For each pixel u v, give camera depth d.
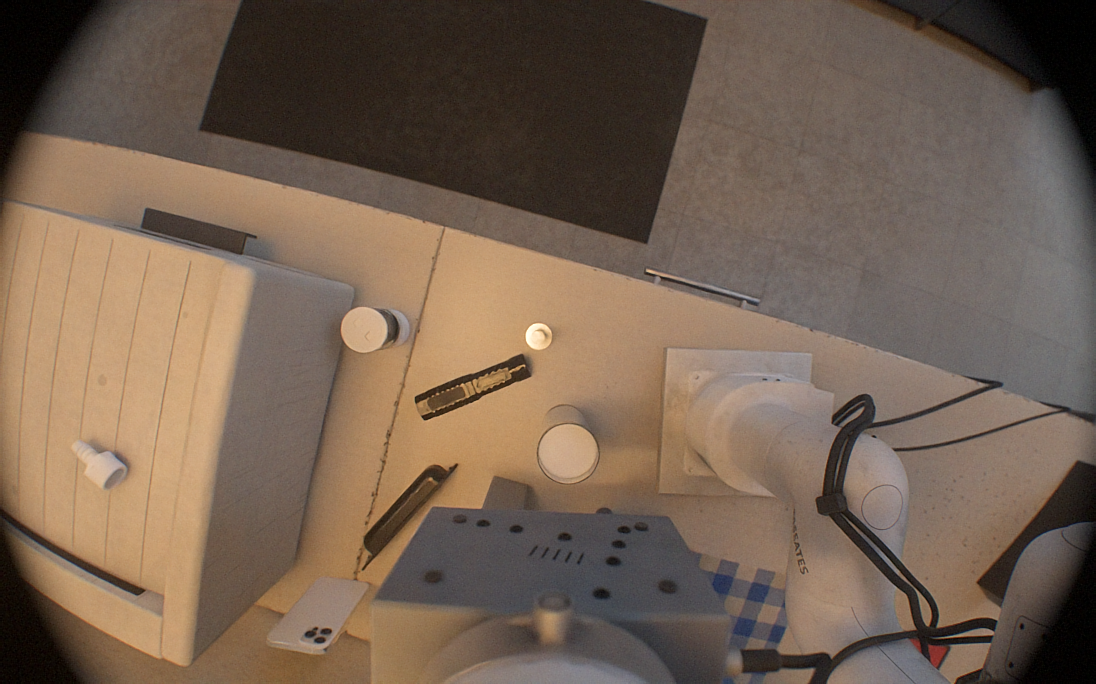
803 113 1.484
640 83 1.469
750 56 1.473
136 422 0.417
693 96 1.483
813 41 1.468
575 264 0.606
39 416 0.418
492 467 0.622
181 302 0.410
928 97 1.476
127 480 0.421
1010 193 1.494
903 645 0.298
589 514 0.227
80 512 0.424
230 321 0.381
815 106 1.482
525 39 1.463
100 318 0.412
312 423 0.571
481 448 0.620
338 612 0.555
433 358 0.613
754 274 1.516
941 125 1.482
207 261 0.408
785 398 0.521
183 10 1.465
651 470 0.621
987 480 0.621
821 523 0.337
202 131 1.491
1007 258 1.508
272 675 0.534
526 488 0.606
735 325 0.610
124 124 1.490
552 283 0.607
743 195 1.501
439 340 0.612
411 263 0.606
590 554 0.187
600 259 1.515
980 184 1.493
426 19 1.459
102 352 0.414
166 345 0.413
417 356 0.613
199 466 0.389
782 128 1.487
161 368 0.414
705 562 0.628
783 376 0.589
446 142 1.482
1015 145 1.483
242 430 0.422
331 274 0.607
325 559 0.630
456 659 0.118
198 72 1.480
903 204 1.500
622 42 1.461
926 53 1.466
